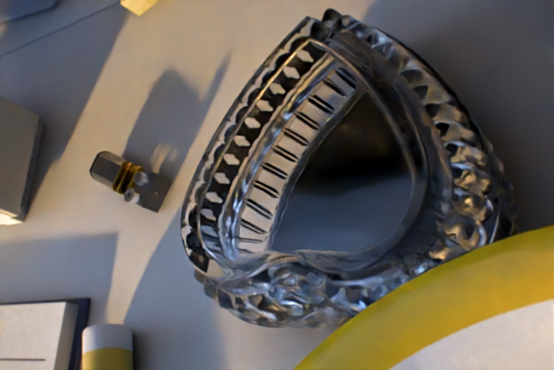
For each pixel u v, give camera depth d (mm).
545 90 207
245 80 278
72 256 307
